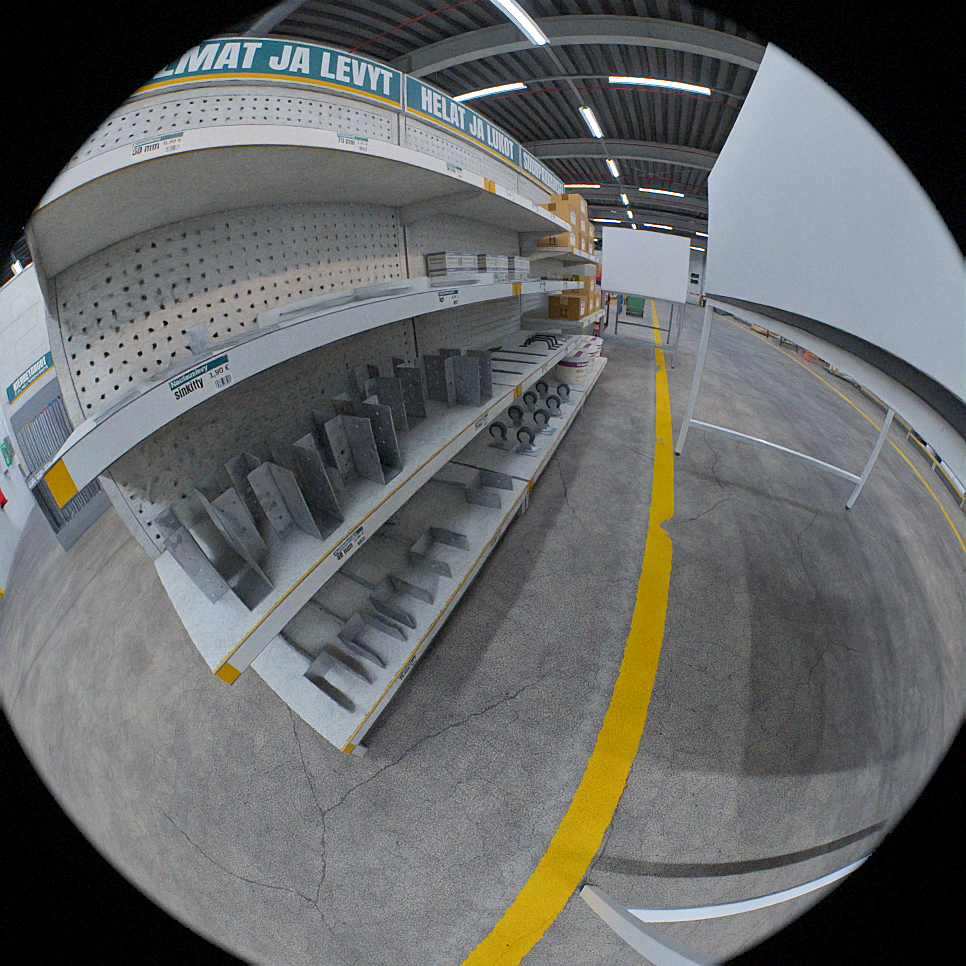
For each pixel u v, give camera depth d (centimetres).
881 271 8.0
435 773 54.4
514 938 17.1
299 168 29.2
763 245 37.5
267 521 51.2
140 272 24.1
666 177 681.1
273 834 33.3
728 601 84.1
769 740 44.9
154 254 24.8
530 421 155.4
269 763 49.8
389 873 31.9
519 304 170.2
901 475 129.1
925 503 93.5
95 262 13.7
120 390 29.5
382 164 37.6
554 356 126.5
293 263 54.0
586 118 293.5
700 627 79.0
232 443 56.3
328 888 24.6
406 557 89.8
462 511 104.9
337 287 68.0
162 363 36.3
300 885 22.9
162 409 19.0
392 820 43.8
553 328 173.8
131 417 16.1
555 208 131.7
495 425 132.6
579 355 190.0
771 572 89.4
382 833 40.6
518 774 53.9
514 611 91.0
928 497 97.6
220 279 40.5
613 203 1218.0
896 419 252.3
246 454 44.4
